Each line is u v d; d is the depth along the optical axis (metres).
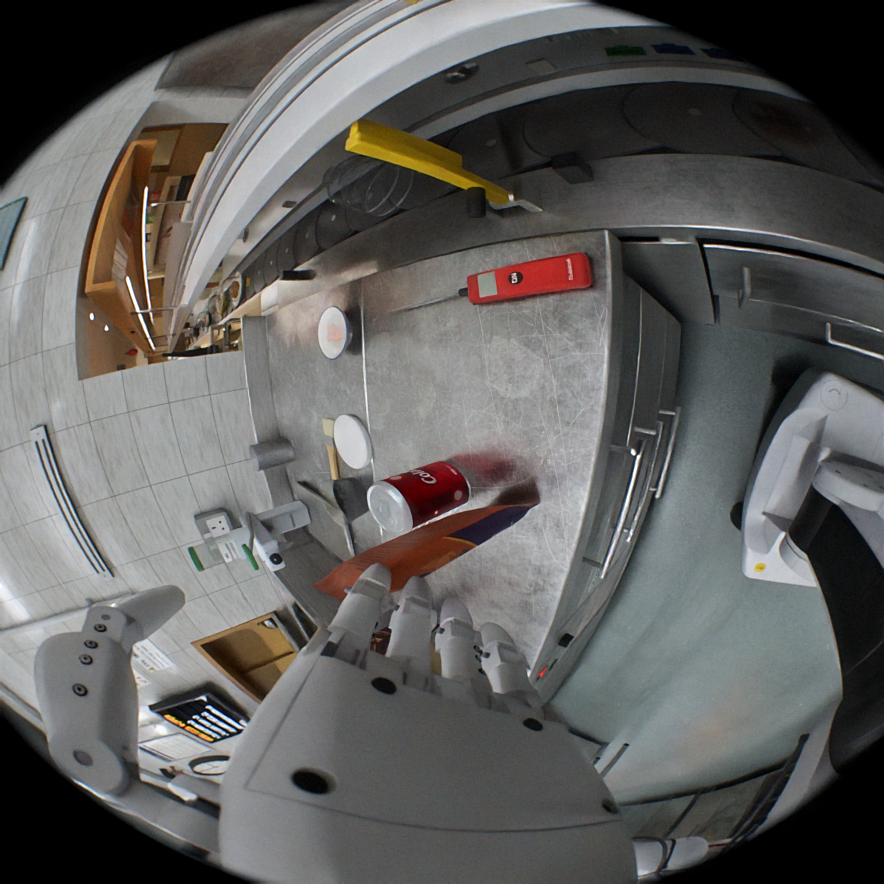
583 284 0.201
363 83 0.064
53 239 0.177
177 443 0.596
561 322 0.237
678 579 0.991
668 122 0.110
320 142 0.126
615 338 0.223
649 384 0.477
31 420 0.299
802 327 0.387
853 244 0.063
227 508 0.721
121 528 0.510
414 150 0.146
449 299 0.301
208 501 0.680
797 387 0.440
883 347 0.224
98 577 0.446
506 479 0.324
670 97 0.081
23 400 0.272
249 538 0.532
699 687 0.935
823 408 0.353
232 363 0.645
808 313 0.283
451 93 0.188
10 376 0.227
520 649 0.390
